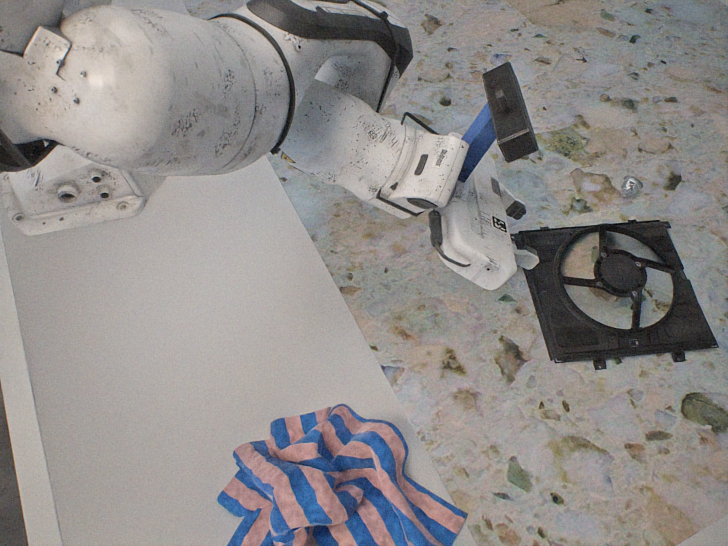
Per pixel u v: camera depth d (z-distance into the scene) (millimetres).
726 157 888
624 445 652
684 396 683
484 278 602
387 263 778
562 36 1041
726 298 755
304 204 831
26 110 351
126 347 711
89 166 762
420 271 772
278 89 452
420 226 812
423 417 667
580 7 1088
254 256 784
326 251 788
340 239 799
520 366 701
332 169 580
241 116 413
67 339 716
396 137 586
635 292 724
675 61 1008
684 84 976
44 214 803
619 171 870
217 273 769
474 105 943
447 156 556
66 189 764
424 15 1070
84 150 361
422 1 1093
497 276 599
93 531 600
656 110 941
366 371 697
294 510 552
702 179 863
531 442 652
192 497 619
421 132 595
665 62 1006
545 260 760
